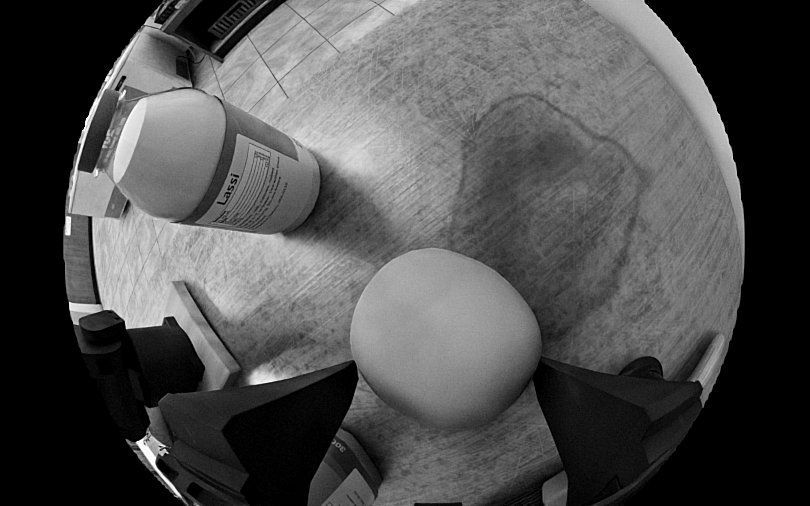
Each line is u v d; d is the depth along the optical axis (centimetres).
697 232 11.6
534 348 9.7
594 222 13.8
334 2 125.5
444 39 16.4
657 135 12.6
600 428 5.9
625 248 13.3
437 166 16.2
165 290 22.4
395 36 17.3
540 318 14.4
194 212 10.5
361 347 10.8
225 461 5.3
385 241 16.7
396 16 17.5
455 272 10.5
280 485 6.4
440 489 15.0
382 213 16.9
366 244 17.0
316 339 17.6
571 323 13.9
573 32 14.1
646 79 12.6
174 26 88.9
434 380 9.1
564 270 14.2
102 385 7.1
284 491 6.5
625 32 16.2
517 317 9.8
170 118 7.9
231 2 139.3
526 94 15.0
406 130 16.8
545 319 14.3
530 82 15.0
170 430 22.0
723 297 10.1
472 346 9.0
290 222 16.6
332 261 17.5
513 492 13.7
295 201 15.7
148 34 103.3
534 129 14.9
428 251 11.9
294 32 130.5
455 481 14.8
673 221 12.3
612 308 13.3
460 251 15.7
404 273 10.8
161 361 15.0
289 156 14.6
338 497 11.4
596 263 13.7
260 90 132.4
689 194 11.8
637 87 12.9
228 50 144.4
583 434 6.7
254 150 12.0
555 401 9.0
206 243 20.7
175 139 8.2
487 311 9.6
